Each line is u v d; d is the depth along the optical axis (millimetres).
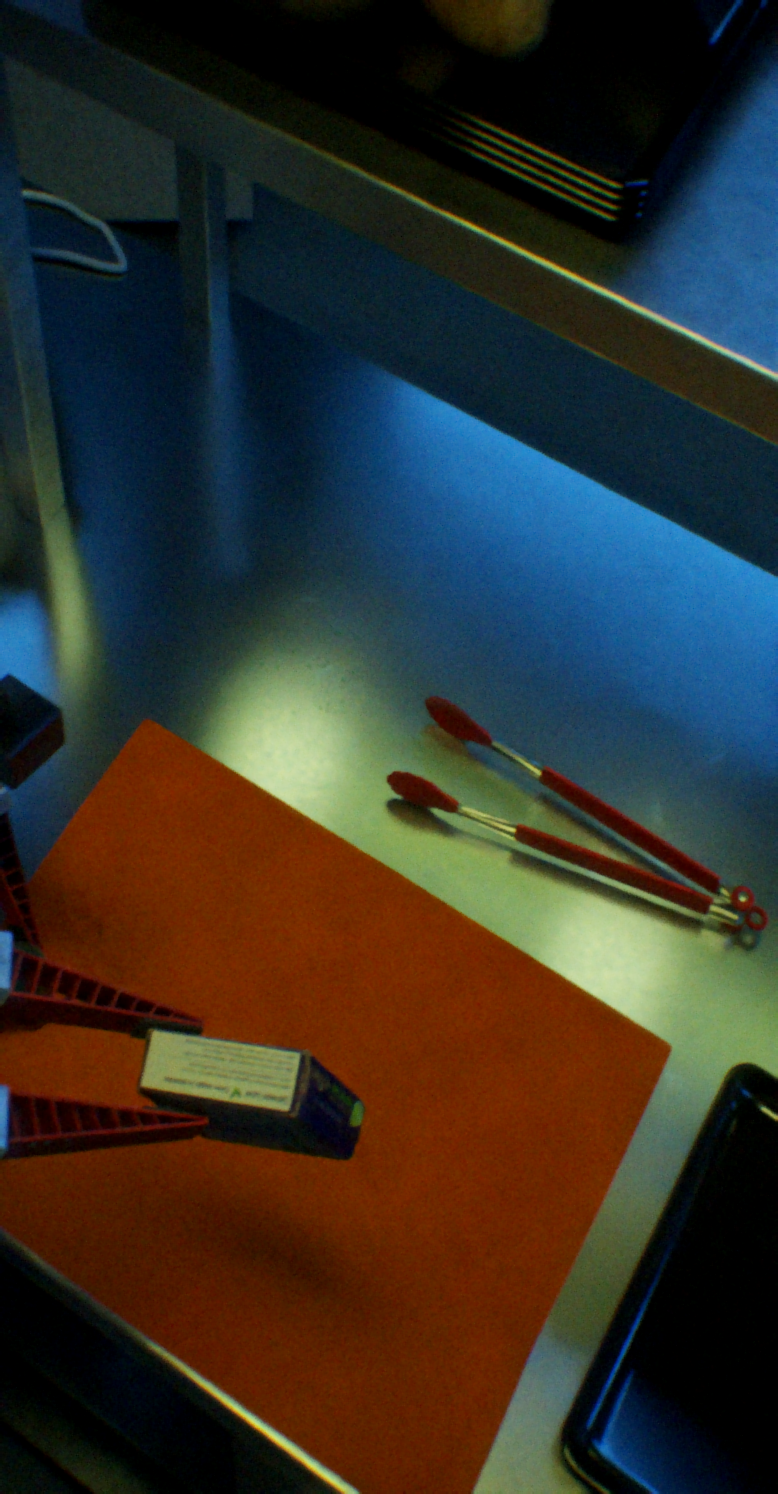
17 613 1180
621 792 1128
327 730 1141
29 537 1218
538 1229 962
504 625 1199
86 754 1120
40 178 2525
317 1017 1025
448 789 1121
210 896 1066
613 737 1151
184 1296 931
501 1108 1001
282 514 1243
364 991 1036
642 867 1097
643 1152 992
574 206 773
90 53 849
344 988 1036
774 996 1052
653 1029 1035
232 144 834
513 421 2504
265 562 1218
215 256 1302
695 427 2518
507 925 1068
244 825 1096
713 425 2523
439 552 1232
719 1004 1047
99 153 2499
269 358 1330
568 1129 996
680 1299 942
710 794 1131
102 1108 702
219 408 1298
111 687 1151
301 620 1191
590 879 1090
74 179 2531
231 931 1054
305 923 1059
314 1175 972
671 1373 920
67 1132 699
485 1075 1011
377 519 1246
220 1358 914
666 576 1231
